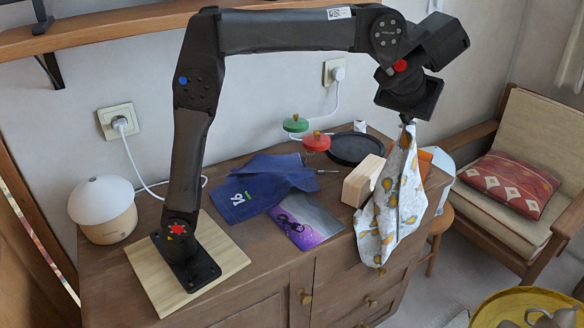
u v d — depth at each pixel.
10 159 0.632
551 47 1.377
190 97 0.404
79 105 0.663
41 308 0.641
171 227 0.531
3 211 0.615
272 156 0.905
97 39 0.441
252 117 0.916
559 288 1.358
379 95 0.538
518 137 1.496
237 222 0.716
